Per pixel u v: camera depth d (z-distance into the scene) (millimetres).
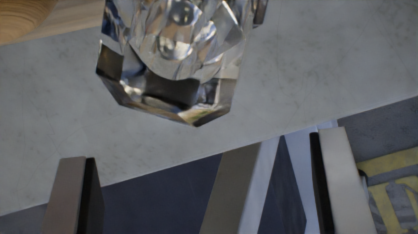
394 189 1525
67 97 471
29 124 484
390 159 1495
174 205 1295
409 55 422
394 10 412
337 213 200
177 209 1297
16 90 475
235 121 458
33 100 476
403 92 432
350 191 206
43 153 492
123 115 470
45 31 378
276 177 1265
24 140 490
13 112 483
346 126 1483
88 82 464
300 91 443
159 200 1295
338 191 206
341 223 197
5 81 474
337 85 437
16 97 477
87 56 456
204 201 1281
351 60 429
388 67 427
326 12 419
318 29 424
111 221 1332
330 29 423
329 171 212
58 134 484
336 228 196
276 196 1255
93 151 485
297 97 445
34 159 496
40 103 476
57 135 484
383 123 1467
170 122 466
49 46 458
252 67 441
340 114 445
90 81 463
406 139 1473
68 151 488
